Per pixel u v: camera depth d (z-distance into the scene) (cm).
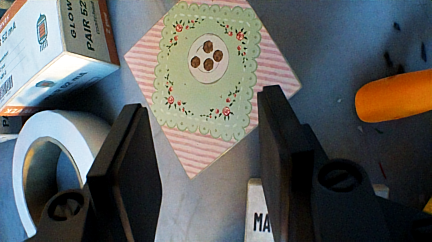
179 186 24.1
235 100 16.5
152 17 24.7
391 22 20.3
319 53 21.7
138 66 17.8
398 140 20.2
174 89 17.3
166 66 17.4
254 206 19.3
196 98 17.0
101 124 24.3
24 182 22.4
